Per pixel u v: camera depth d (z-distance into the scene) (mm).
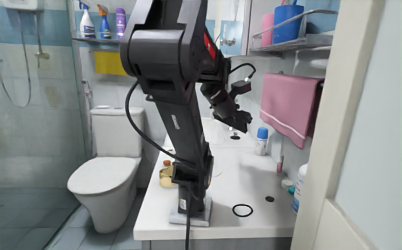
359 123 177
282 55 696
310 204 234
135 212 1640
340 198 196
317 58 508
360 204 171
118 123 1579
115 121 1573
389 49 150
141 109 1636
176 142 362
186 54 218
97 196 1201
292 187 553
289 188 548
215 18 1507
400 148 138
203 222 423
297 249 261
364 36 166
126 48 234
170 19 266
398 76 142
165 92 260
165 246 433
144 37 229
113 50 1599
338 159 197
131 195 1631
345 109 184
